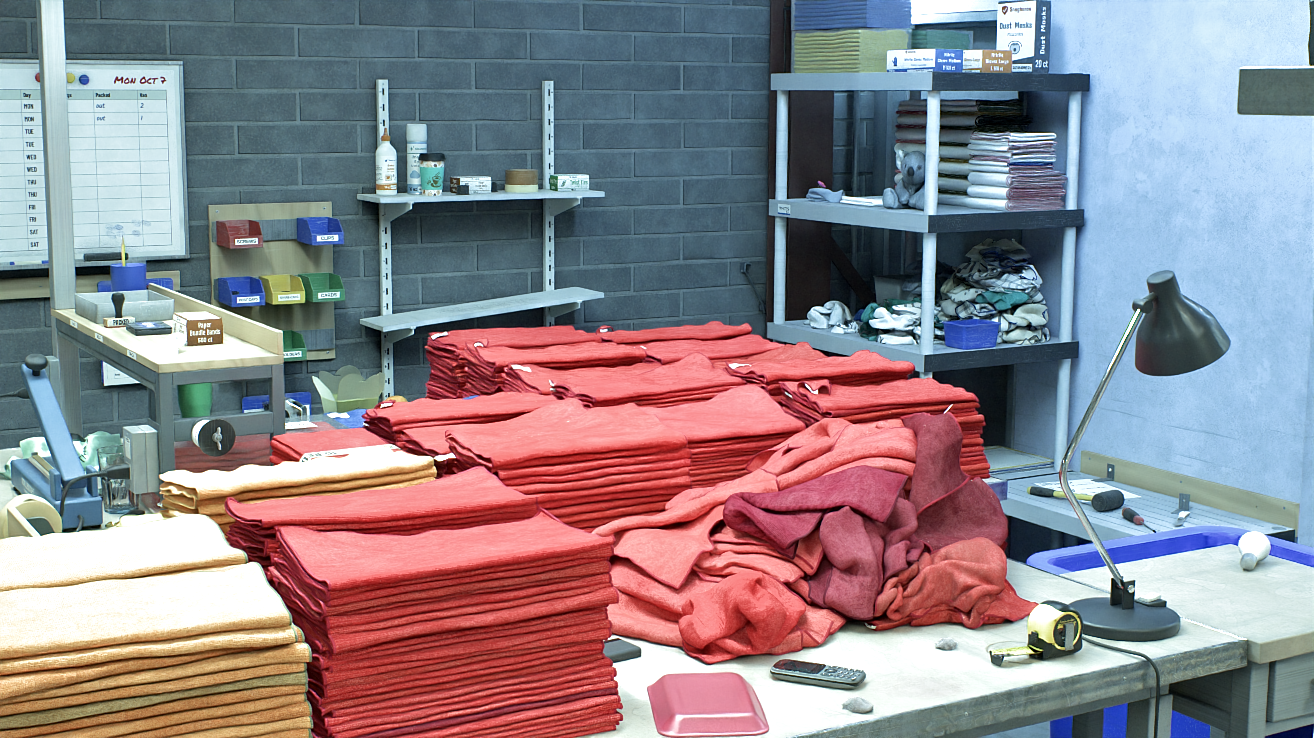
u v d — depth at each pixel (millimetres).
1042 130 5911
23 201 5189
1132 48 5530
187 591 2073
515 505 2518
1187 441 5452
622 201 6219
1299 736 3225
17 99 5142
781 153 6116
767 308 6575
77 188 5262
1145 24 5475
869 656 2621
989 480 3817
